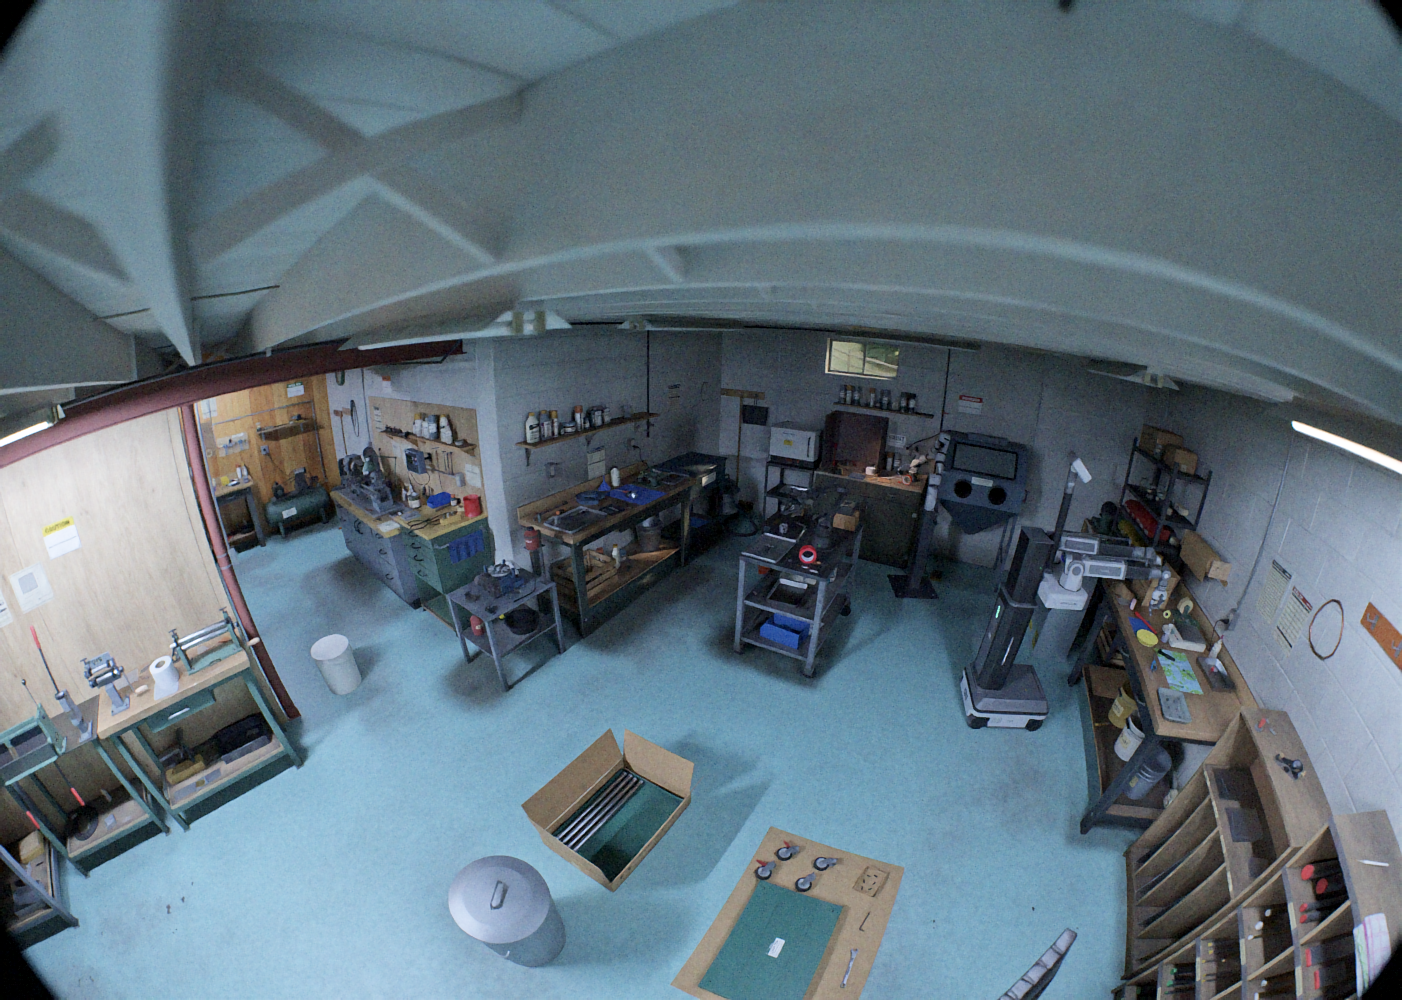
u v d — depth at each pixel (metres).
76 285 0.317
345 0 0.157
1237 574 1.519
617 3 0.262
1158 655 1.674
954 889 1.475
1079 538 2.210
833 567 2.910
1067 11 0.148
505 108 0.398
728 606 3.976
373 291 0.692
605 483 4.047
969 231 0.259
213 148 0.264
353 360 2.372
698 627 3.675
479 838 1.744
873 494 4.499
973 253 0.567
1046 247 0.247
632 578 3.959
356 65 0.256
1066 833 1.588
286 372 1.993
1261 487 1.388
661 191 0.364
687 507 4.464
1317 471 0.899
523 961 1.103
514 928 1.036
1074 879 1.309
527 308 1.078
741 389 5.579
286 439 4.756
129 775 0.923
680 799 2.097
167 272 0.160
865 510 4.543
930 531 3.999
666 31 0.306
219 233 0.202
